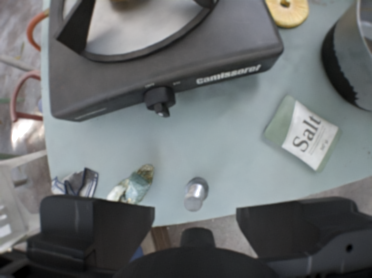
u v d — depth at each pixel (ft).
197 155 0.764
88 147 0.844
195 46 0.537
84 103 0.594
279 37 0.505
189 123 0.776
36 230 3.715
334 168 0.673
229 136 0.748
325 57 0.647
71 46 0.527
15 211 2.108
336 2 0.700
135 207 0.319
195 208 0.542
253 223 0.317
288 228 0.215
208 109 0.767
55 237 0.190
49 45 0.634
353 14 0.461
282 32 0.735
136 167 0.800
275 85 0.730
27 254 0.169
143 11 0.569
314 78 0.705
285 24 0.708
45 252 0.169
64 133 0.872
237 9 0.524
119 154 0.816
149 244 2.310
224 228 3.079
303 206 0.190
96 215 0.206
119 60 0.553
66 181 0.802
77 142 0.856
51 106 0.610
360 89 0.537
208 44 0.531
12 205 2.107
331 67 0.623
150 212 0.389
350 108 0.673
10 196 2.146
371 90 0.497
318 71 0.703
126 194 0.632
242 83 0.752
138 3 0.574
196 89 0.779
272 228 0.253
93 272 0.167
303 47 0.718
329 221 0.168
